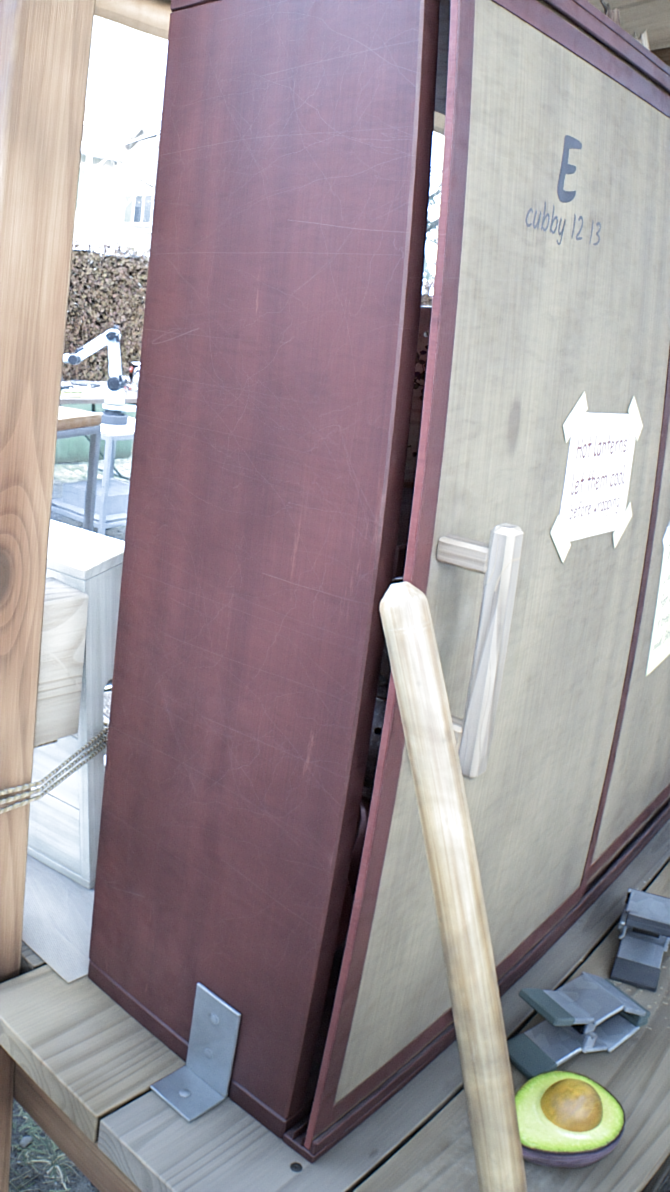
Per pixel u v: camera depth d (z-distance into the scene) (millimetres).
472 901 361
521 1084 515
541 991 555
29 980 618
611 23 584
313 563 504
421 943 513
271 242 544
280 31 549
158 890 576
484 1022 343
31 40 607
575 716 638
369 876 457
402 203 476
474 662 445
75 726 681
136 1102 502
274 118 548
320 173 519
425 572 464
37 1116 619
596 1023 531
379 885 466
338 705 482
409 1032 521
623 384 639
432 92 481
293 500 518
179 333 599
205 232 587
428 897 510
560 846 656
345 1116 475
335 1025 457
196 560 573
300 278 526
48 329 631
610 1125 438
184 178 605
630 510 668
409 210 473
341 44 513
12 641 624
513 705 558
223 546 557
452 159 456
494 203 489
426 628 399
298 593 510
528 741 582
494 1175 320
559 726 618
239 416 555
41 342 627
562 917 690
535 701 582
